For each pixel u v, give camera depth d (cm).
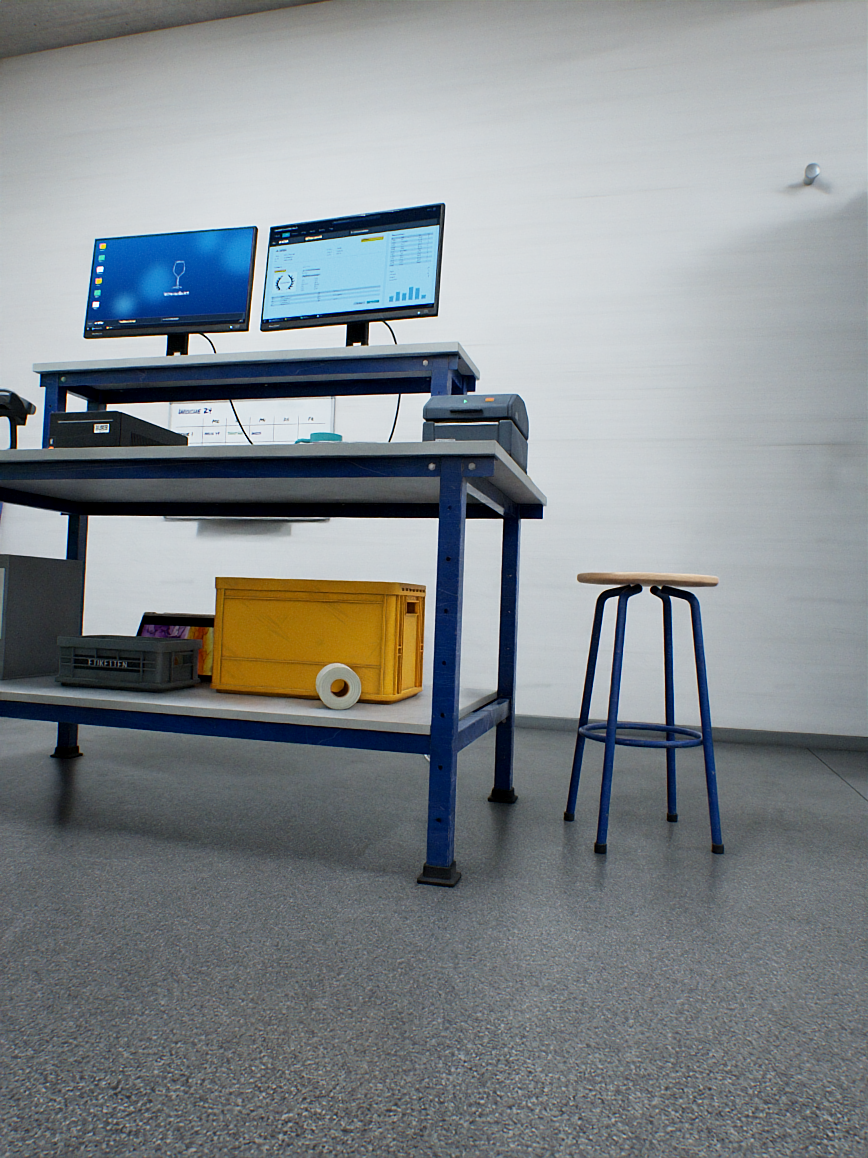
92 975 113.1
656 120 364.4
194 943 125.3
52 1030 98.2
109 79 439.9
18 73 455.9
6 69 458.3
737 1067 95.6
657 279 361.3
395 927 134.8
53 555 434.8
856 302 340.0
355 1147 79.2
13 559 210.3
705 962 125.0
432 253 223.0
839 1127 84.4
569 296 370.9
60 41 444.2
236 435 408.9
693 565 352.2
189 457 172.4
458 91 388.7
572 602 364.6
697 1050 99.3
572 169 373.1
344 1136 80.8
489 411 177.4
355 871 162.4
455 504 159.5
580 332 368.9
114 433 221.6
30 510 439.9
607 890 156.4
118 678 195.9
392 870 163.9
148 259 248.6
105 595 425.5
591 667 205.3
